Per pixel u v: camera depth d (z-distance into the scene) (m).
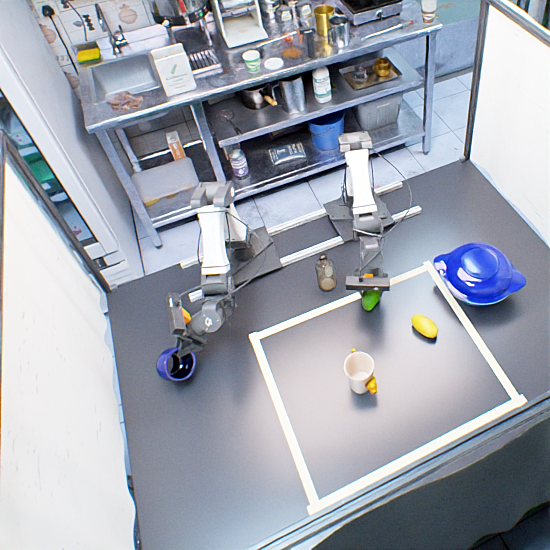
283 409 1.491
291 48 2.647
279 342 1.633
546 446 0.866
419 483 1.344
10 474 0.854
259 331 1.663
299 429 1.451
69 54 2.714
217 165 2.742
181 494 1.356
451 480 0.743
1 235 1.082
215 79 2.494
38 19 2.554
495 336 1.609
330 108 2.865
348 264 1.821
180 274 1.829
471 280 1.602
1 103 2.222
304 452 1.410
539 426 0.779
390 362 1.570
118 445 1.410
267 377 1.558
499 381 1.513
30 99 1.844
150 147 3.254
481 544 1.935
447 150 3.393
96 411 1.341
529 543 1.929
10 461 0.874
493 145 1.983
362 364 1.523
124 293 1.788
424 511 0.811
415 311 1.682
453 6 3.576
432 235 1.888
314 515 0.698
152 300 1.763
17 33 1.986
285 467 1.387
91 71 2.596
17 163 1.368
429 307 1.690
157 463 1.410
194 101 2.430
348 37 2.611
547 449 0.880
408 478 0.722
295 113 2.834
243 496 1.345
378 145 3.161
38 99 1.949
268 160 3.121
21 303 1.120
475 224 1.913
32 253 1.296
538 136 1.691
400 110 3.379
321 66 2.590
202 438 1.448
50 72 2.302
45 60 2.288
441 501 0.801
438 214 1.954
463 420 1.445
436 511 0.833
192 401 1.520
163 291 1.785
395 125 3.280
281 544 0.677
